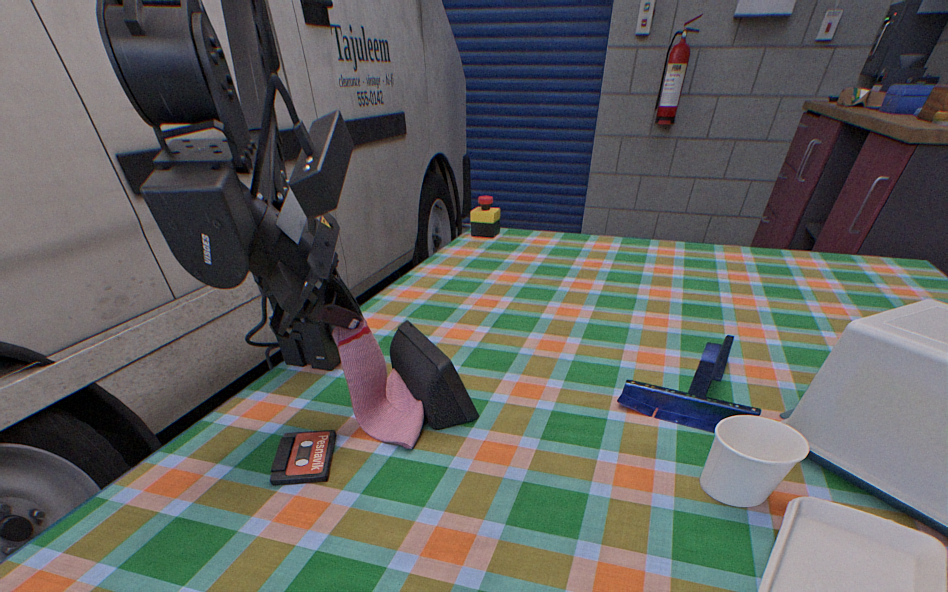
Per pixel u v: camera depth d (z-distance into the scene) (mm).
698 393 609
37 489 1024
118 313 1073
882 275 969
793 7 2713
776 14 2751
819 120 2369
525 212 4086
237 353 1430
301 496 462
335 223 444
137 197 1043
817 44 2873
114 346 1072
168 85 312
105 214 990
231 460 504
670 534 426
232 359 1420
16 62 802
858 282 936
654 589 381
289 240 408
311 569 395
